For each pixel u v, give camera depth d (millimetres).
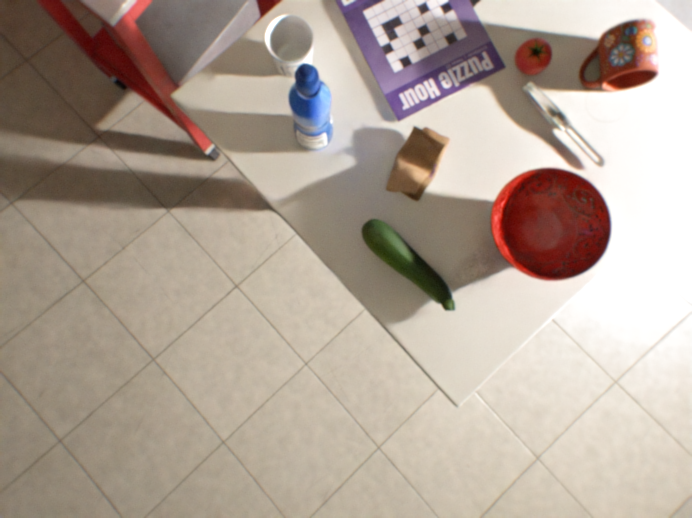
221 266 1733
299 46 1037
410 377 1686
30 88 1813
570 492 1643
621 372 1694
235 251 1740
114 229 1748
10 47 1831
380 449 1655
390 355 1695
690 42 1054
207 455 1650
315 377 1684
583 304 1723
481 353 969
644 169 1019
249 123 1028
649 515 1638
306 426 1663
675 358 1702
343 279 986
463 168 1018
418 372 1688
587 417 1674
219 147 1022
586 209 967
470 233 1000
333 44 1052
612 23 1060
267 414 1667
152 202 1762
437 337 972
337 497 1635
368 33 1049
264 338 1700
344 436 1659
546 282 988
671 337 1711
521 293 985
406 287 985
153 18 1508
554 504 1638
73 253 1736
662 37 1056
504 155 1022
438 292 948
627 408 1679
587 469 1653
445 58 1043
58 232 1745
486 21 1060
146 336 1699
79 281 1723
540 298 984
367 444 1656
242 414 1667
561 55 1051
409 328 974
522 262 958
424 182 995
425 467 1649
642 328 1714
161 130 1797
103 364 1687
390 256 948
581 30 1058
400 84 1035
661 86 1042
